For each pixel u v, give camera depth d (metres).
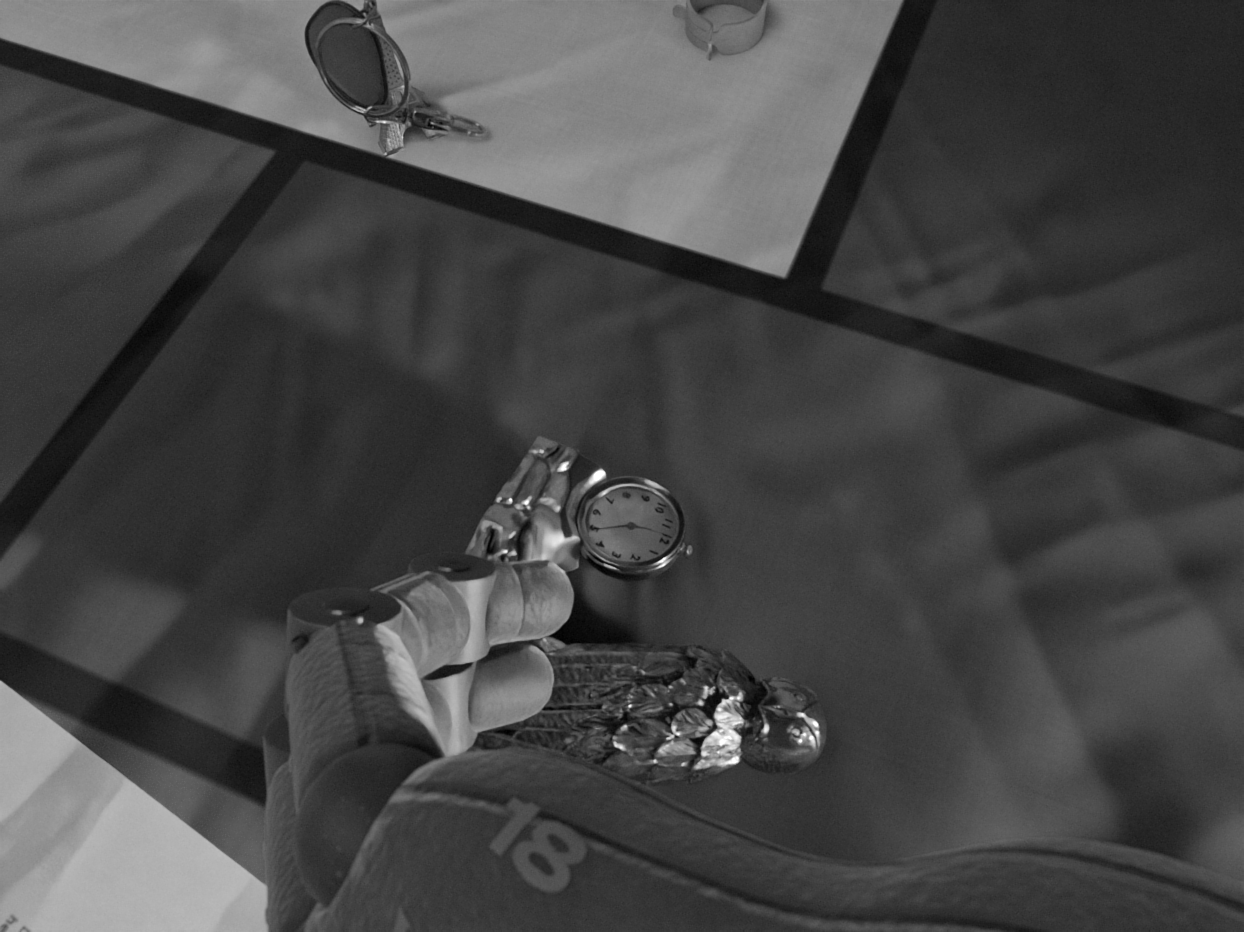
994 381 0.273
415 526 0.256
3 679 0.239
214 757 0.229
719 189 0.309
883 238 0.298
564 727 0.203
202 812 0.224
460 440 0.268
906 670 0.235
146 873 0.218
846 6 0.347
